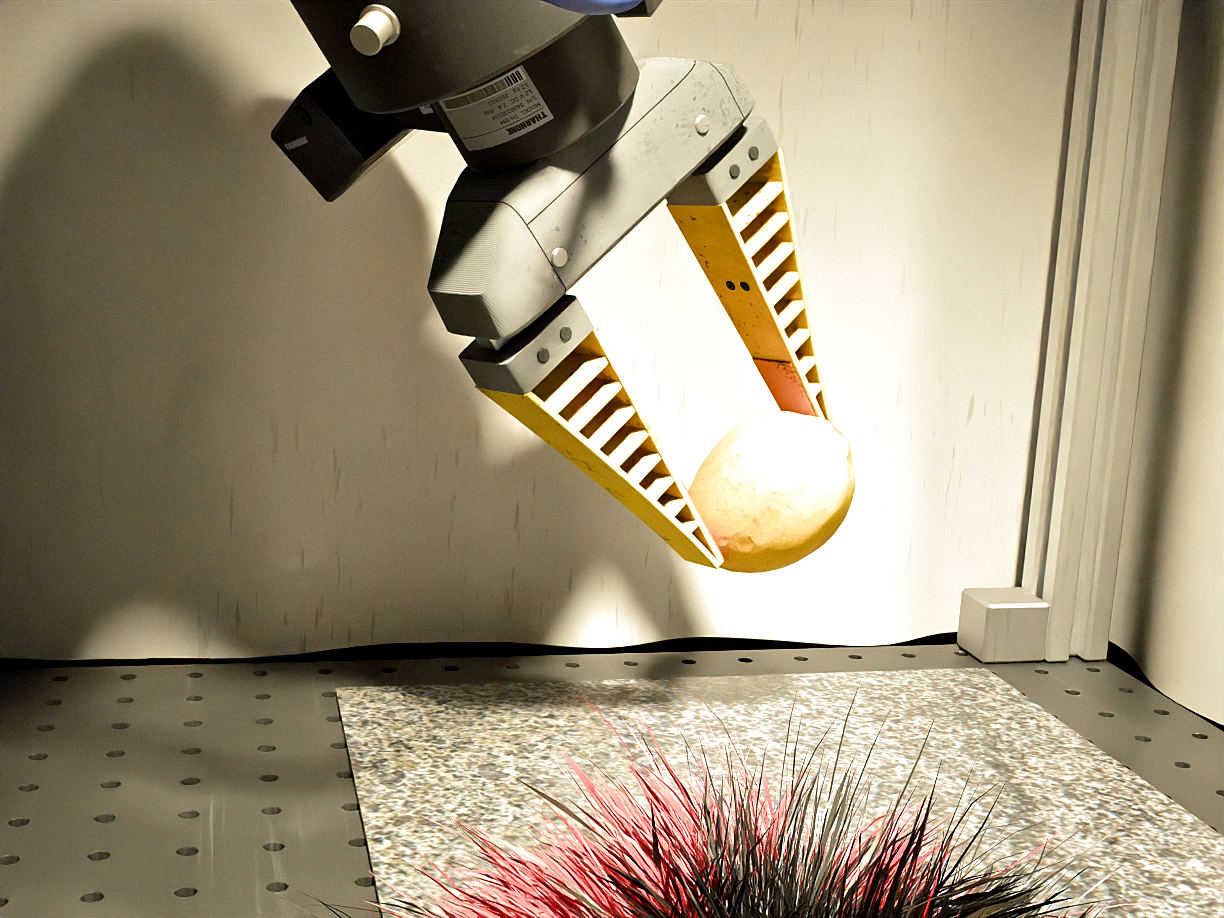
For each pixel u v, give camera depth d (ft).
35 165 1.900
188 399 1.999
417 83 1.416
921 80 2.133
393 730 1.826
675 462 2.204
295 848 1.531
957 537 2.335
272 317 2.004
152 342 1.976
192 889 1.440
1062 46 2.198
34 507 1.983
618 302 2.111
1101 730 1.979
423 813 1.606
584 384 1.611
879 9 2.102
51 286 1.932
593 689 2.003
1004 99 2.212
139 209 1.941
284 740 1.801
